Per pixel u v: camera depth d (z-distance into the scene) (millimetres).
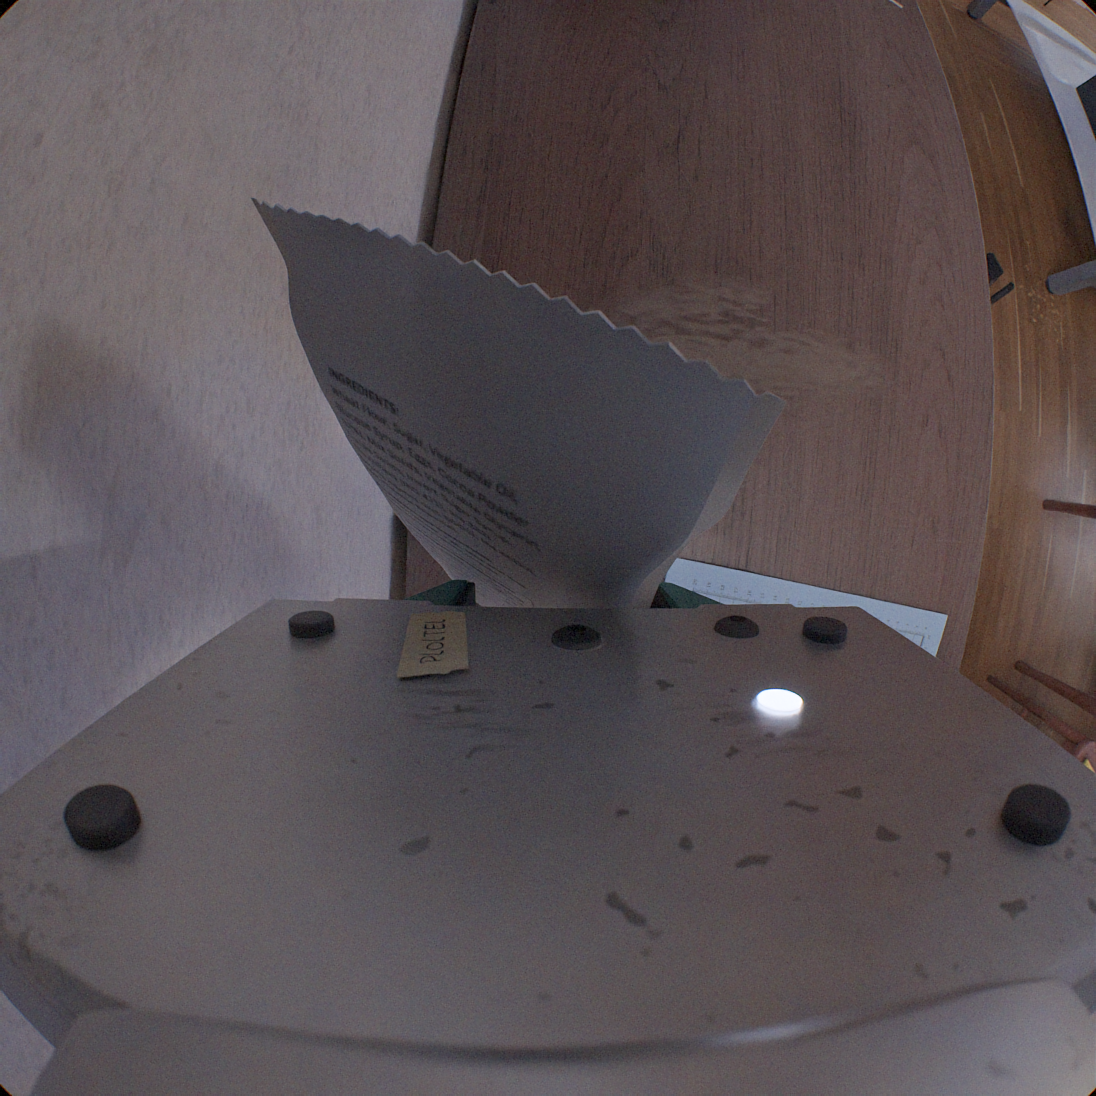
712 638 66
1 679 80
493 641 65
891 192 317
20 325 76
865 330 338
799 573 367
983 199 1013
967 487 349
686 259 339
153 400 134
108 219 93
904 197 316
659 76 314
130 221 102
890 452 350
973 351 332
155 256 118
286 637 63
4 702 80
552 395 62
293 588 244
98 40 56
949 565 359
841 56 295
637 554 70
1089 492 1119
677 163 327
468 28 341
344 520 300
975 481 348
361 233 57
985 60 889
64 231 80
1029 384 1093
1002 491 1146
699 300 344
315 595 269
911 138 305
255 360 188
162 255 121
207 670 52
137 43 70
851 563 364
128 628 131
